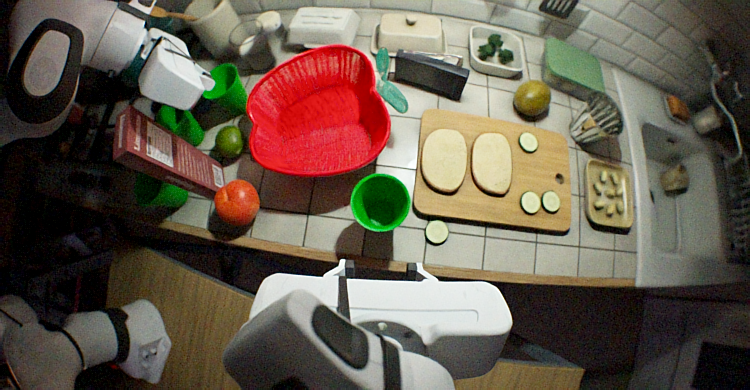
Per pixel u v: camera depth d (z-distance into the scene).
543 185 0.474
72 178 0.510
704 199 0.511
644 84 0.534
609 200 0.474
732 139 0.493
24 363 0.133
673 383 0.788
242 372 0.107
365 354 0.106
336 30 0.495
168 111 0.459
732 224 0.449
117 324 0.377
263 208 0.502
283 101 0.518
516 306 1.287
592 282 0.449
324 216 0.495
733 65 0.264
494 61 0.543
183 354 0.488
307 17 0.506
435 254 0.476
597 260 0.458
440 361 0.166
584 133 0.456
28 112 0.115
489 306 0.192
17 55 0.085
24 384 0.117
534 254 0.468
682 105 0.477
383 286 0.218
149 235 1.430
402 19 0.506
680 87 0.477
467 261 0.471
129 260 0.533
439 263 0.473
